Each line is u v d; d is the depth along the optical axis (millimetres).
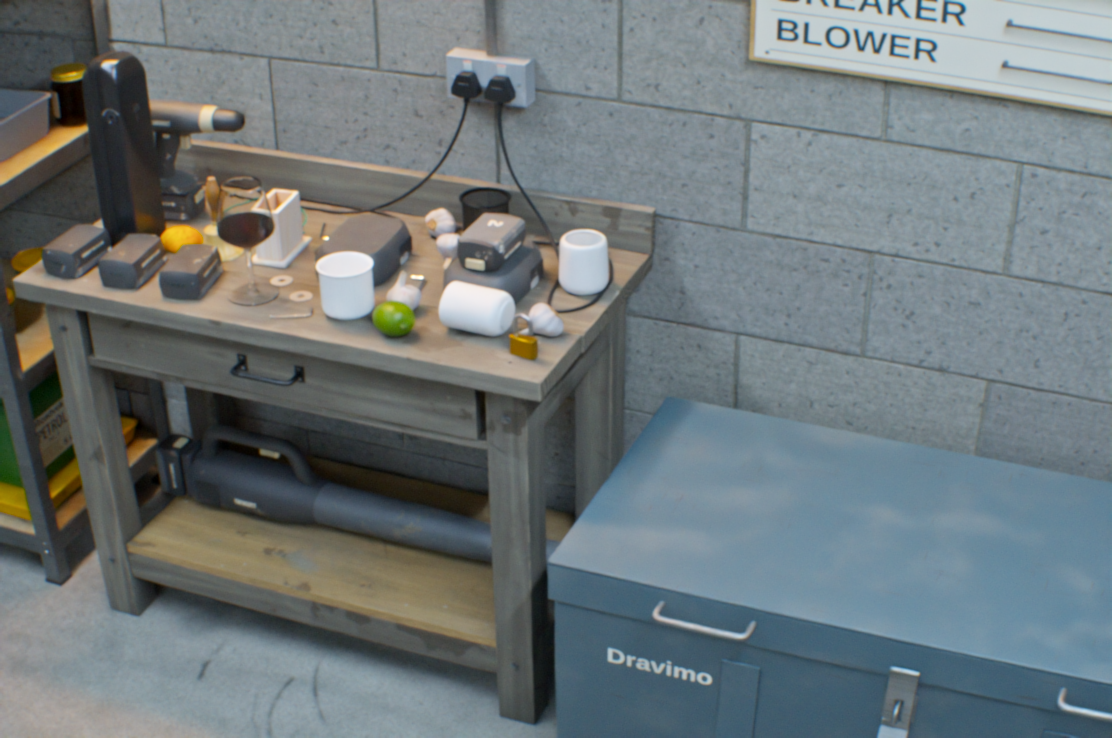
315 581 3228
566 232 3070
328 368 2859
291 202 3001
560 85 2953
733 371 3154
